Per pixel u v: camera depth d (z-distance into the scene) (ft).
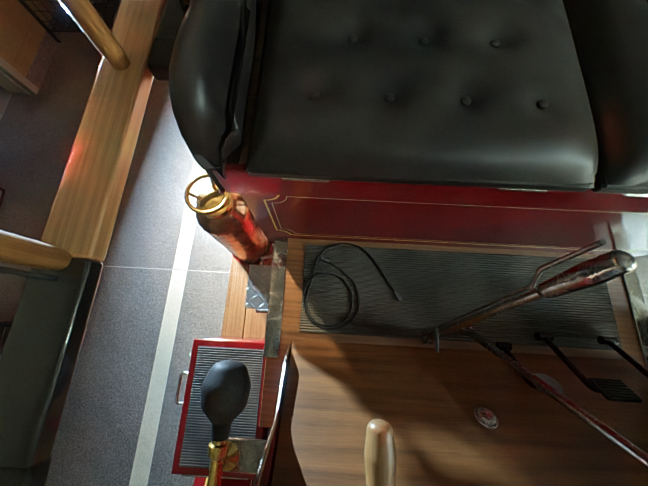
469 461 1.840
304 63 1.415
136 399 5.438
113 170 1.269
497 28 1.484
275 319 2.792
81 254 1.158
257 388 3.058
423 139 1.323
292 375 2.380
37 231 6.399
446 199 1.737
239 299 4.317
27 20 7.182
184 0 1.526
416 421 2.065
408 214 2.219
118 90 1.391
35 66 7.405
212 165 1.478
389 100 1.374
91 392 5.475
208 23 1.234
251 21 1.478
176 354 5.663
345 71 1.385
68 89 7.514
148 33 1.495
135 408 5.395
